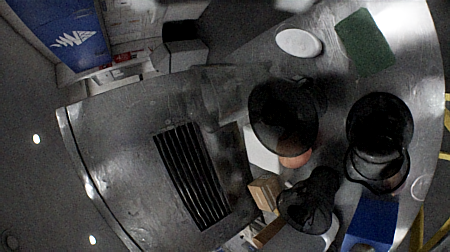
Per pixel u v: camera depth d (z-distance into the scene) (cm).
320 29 20.7
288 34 23.9
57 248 39.3
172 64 187.4
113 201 31.5
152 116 40.1
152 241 36.0
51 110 114.2
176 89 44.7
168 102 43.0
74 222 84.9
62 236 54.6
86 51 126.4
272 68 33.0
